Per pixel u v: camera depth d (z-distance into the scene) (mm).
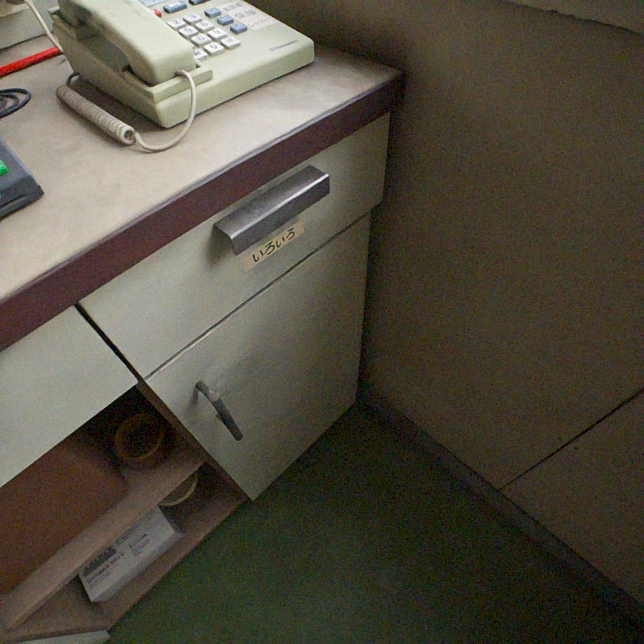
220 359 484
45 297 260
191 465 662
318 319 615
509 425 700
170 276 352
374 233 648
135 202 289
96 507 592
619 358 451
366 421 1106
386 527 943
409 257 622
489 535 919
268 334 533
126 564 786
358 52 454
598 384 497
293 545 928
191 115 331
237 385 550
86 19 343
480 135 412
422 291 651
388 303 746
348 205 496
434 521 945
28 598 548
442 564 888
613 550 696
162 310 368
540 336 523
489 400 699
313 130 355
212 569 902
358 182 482
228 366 506
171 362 420
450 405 810
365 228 560
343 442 1074
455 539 918
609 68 296
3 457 324
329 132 372
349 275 607
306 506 980
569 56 311
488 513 948
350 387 942
